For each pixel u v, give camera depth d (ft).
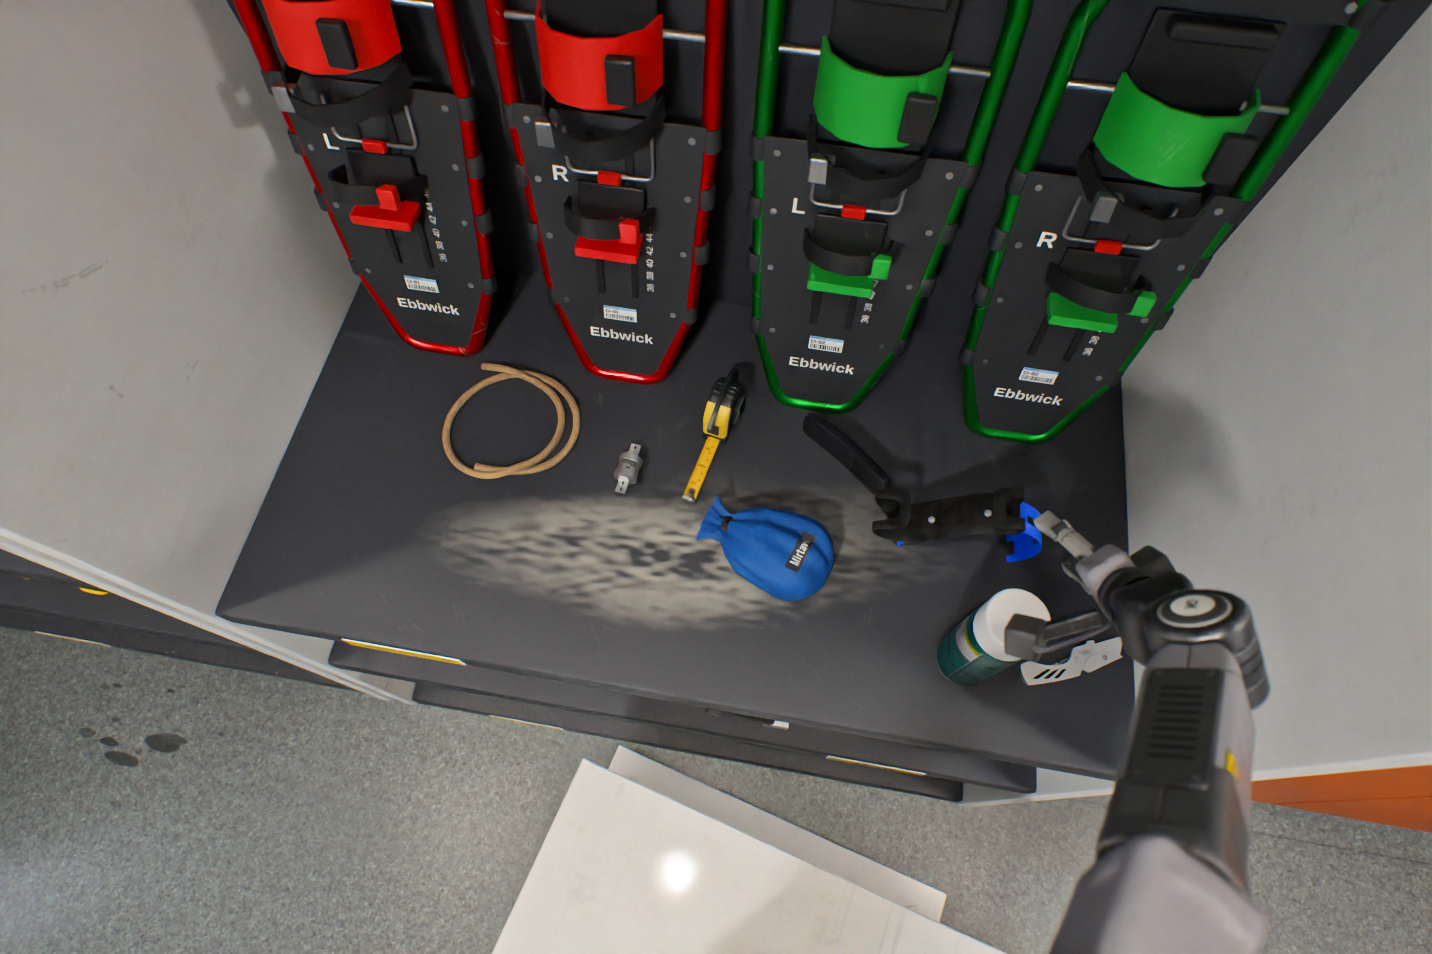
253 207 2.916
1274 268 2.504
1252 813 4.938
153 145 2.438
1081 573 1.961
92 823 4.875
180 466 2.760
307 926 4.654
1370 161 2.145
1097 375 3.034
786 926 2.827
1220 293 2.801
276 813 4.904
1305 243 2.368
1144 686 1.466
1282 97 2.306
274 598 3.065
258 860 4.796
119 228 2.365
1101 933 1.044
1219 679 1.402
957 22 2.271
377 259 3.183
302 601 3.061
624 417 3.403
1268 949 4.635
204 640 3.979
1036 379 3.097
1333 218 2.259
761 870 2.900
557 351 3.539
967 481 3.288
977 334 2.984
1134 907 1.048
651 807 2.986
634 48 2.225
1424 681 1.716
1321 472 2.141
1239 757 1.297
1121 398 3.458
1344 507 2.035
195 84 2.561
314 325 3.402
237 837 4.847
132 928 4.644
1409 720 1.738
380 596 3.071
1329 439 2.131
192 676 5.245
